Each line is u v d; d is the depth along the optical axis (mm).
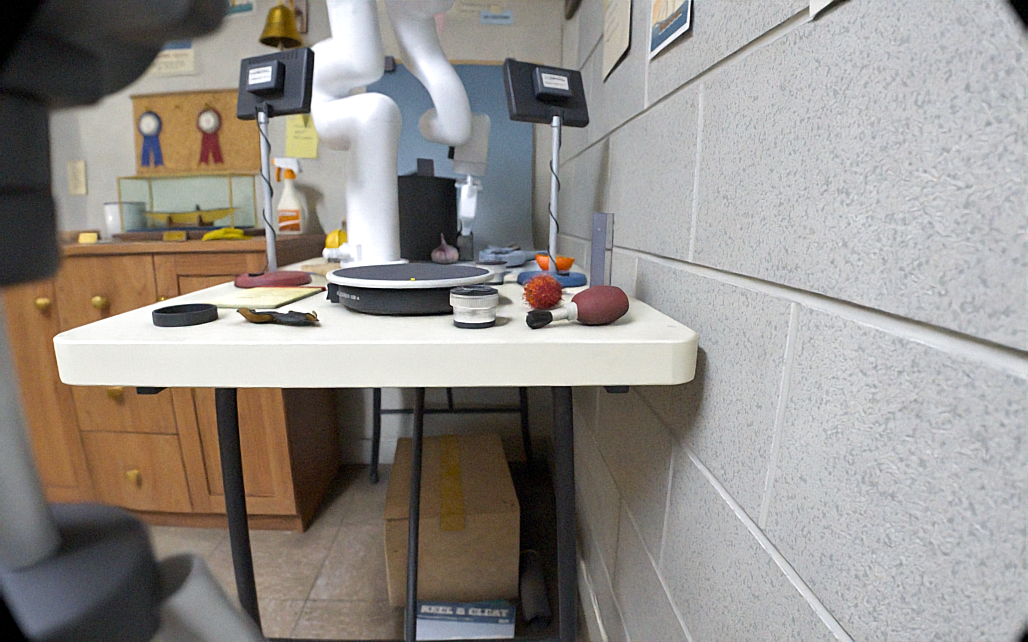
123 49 135
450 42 1480
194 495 1281
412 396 1722
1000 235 198
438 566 1081
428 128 1056
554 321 540
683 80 566
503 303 647
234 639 135
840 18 295
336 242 1222
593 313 505
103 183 1488
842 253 310
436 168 1533
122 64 139
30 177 91
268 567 1201
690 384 558
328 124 895
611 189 909
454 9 1457
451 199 1225
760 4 391
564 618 683
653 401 682
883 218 273
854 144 294
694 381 547
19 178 88
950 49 214
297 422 1332
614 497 889
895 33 250
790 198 366
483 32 1480
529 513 1393
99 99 109
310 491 1420
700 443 530
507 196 1566
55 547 110
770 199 394
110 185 1492
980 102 201
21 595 92
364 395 1710
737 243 450
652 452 686
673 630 592
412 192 1165
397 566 1068
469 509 1077
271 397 1235
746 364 435
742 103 433
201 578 130
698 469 534
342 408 1715
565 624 685
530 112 779
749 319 430
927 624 228
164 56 1416
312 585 1150
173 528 1324
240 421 1252
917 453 247
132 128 1459
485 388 1735
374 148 870
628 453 803
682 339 470
